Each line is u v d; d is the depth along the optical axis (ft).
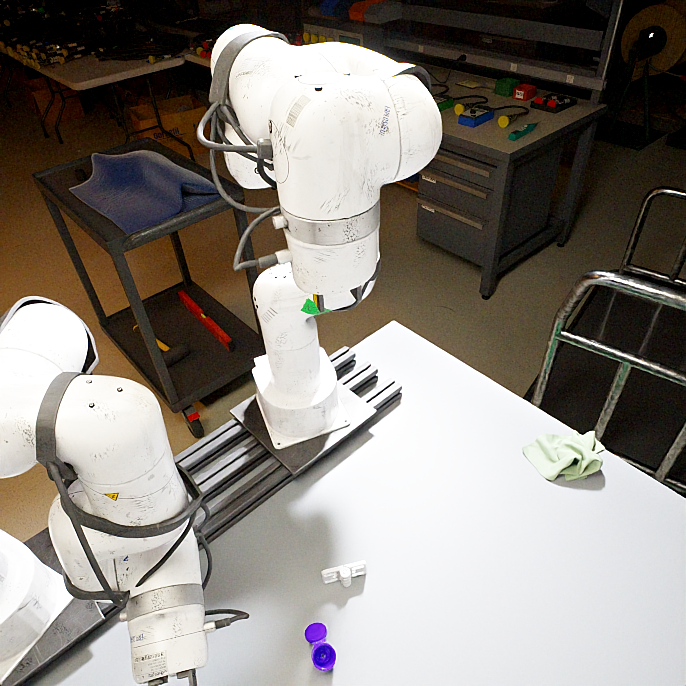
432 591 2.275
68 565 1.601
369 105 1.133
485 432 2.900
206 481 2.655
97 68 10.946
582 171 8.429
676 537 2.395
